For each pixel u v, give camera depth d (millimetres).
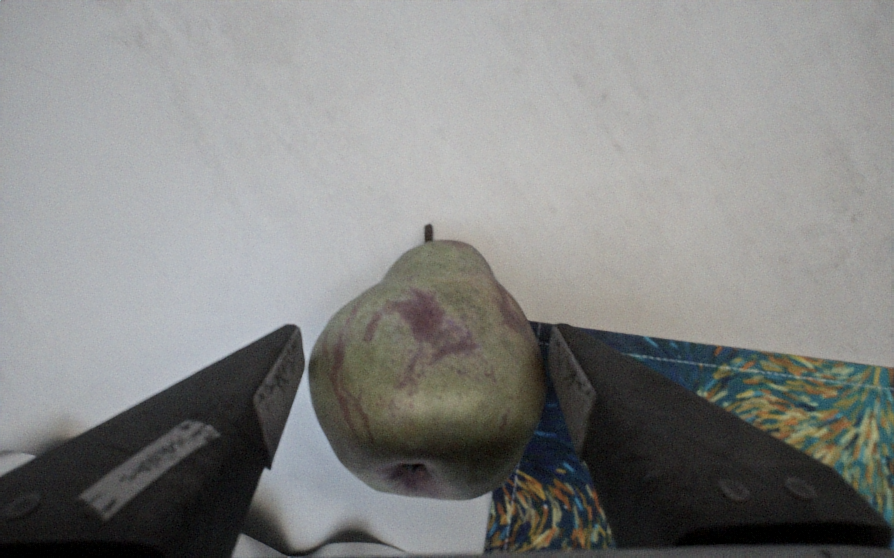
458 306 135
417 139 182
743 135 181
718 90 179
